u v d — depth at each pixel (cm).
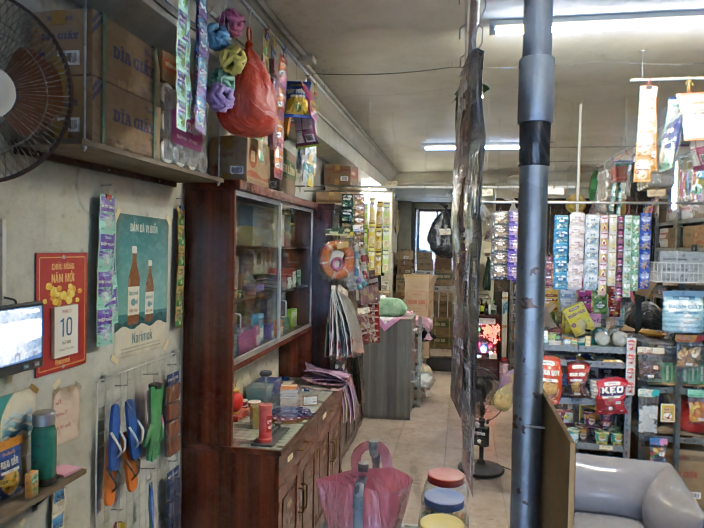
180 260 278.6
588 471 315.1
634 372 393.4
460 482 180.0
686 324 367.7
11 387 180.1
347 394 450.5
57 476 191.1
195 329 289.1
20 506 169.4
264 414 289.4
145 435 240.5
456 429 602.2
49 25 179.8
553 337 413.7
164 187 269.3
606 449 399.7
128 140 197.6
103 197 218.6
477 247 61.9
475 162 60.2
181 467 292.5
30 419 188.0
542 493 41.2
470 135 61.9
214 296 286.9
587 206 842.0
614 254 380.1
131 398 246.3
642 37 307.3
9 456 175.7
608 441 416.1
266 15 286.0
